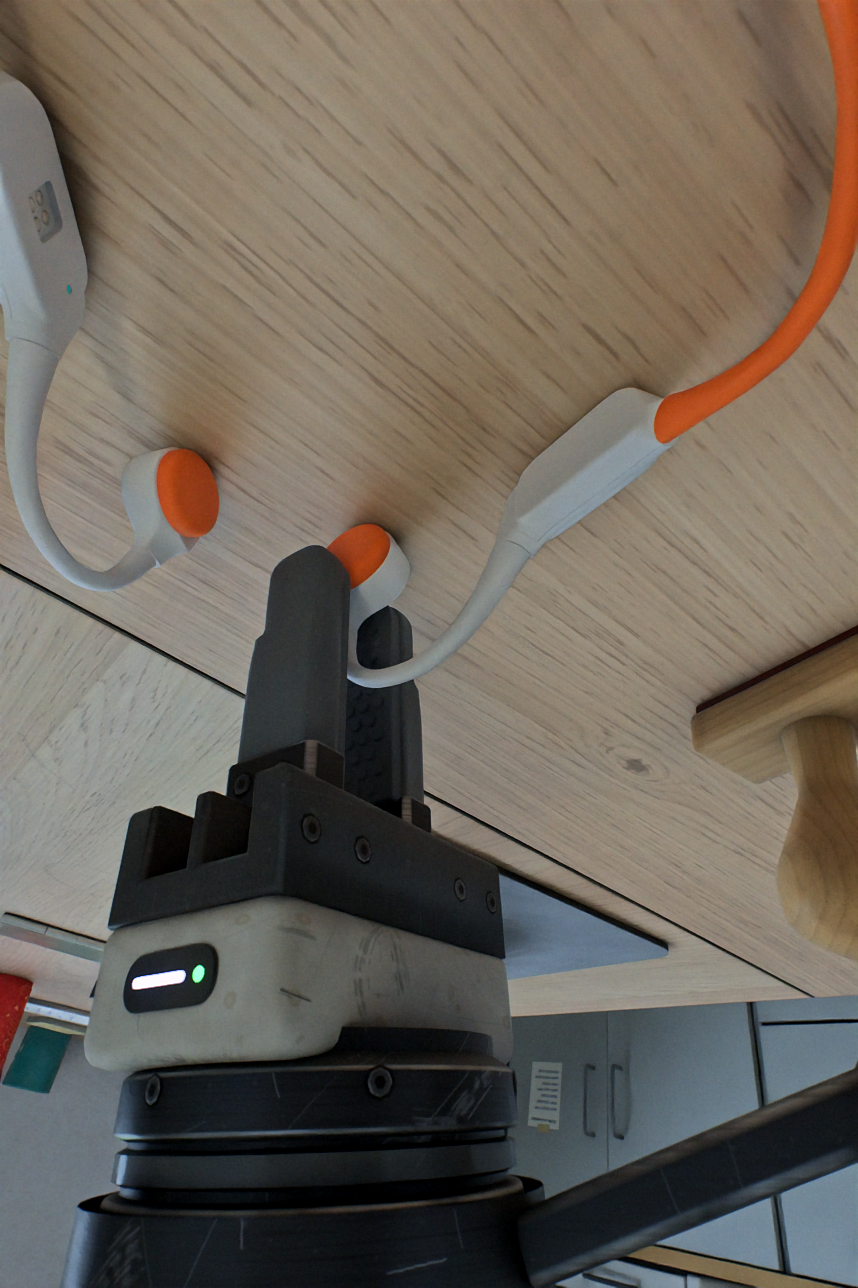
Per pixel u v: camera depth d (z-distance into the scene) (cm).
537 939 41.1
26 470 12.8
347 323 13.8
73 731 30.0
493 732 24.8
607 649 20.3
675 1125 152.3
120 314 14.4
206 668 24.4
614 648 20.2
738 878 31.1
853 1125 8.1
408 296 13.2
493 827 31.0
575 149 11.0
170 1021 9.6
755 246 11.6
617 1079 167.8
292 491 17.5
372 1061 9.4
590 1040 178.6
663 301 12.5
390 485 16.8
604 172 11.2
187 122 11.5
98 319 14.6
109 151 12.1
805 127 10.3
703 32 9.7
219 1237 8.0
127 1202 9.3
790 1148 8.3
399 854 12.4
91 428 16.9
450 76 10.5
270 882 9.8
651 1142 154.5
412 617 20.5
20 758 33.2
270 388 15.2
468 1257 8.4
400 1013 10.8
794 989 42.4
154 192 12.5
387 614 17.4
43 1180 130.2
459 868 14.0
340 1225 8.0
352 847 11.3
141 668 25.1
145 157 12.1
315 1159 8.6
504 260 12.4
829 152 10.5
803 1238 126.2
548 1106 178.5
